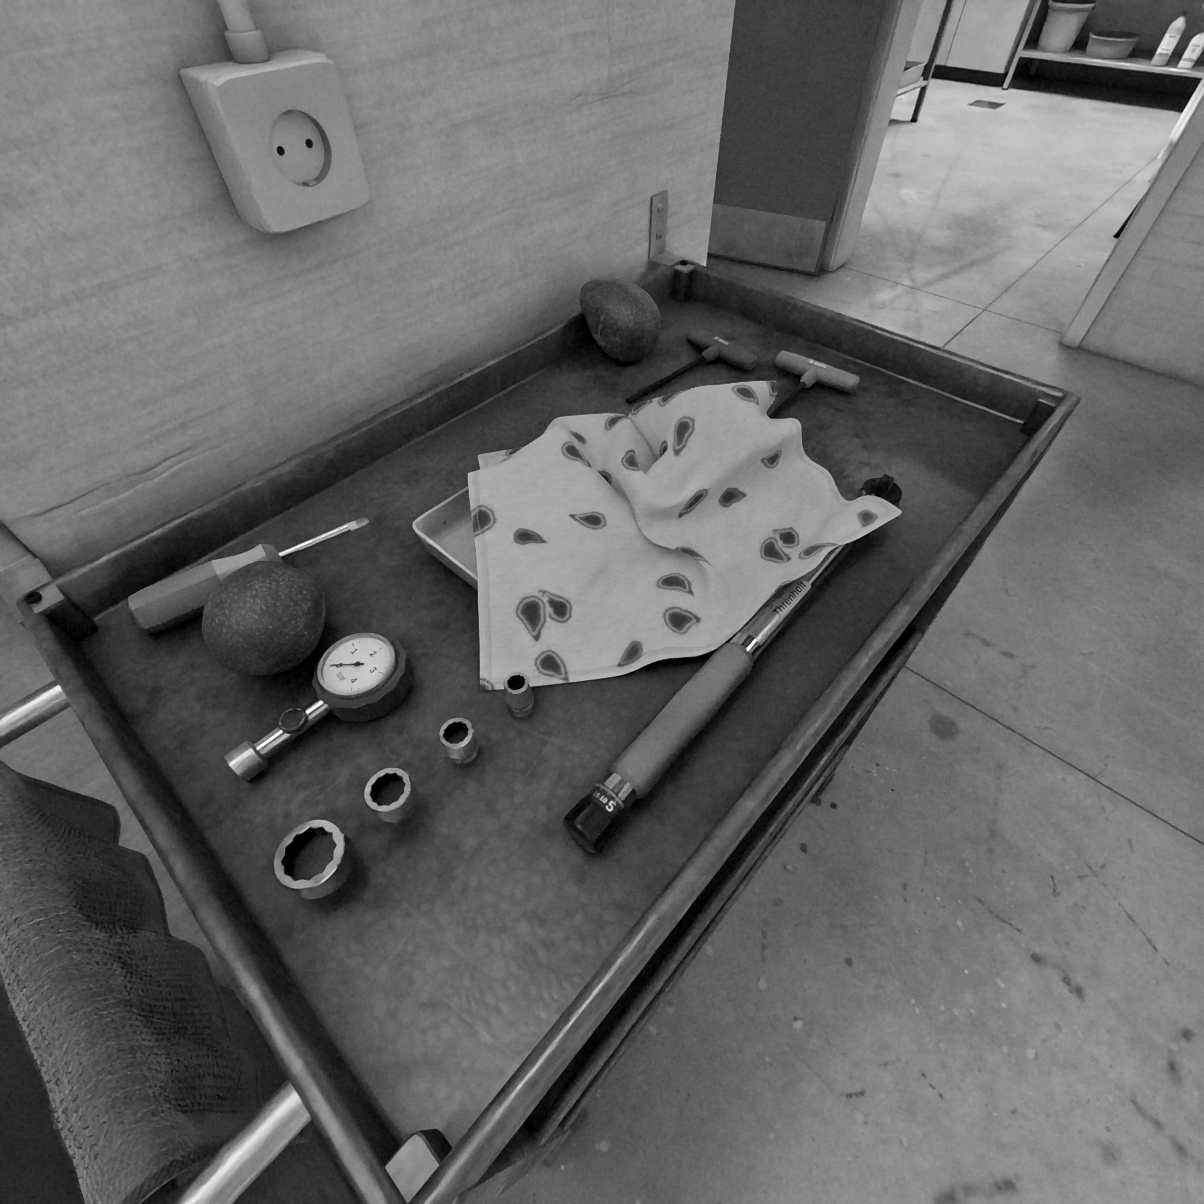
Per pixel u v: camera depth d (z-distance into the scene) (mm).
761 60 2290
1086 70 4789
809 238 2621
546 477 494
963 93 4699
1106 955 1040
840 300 2572
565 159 607
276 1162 695
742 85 2369
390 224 516
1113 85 4738
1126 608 1511
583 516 478
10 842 336
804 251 2665
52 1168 436
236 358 482
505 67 517
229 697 418
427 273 563
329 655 408
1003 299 2552
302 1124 266
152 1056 291
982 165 3630
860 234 3010
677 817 360
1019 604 1525
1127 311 2141
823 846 1162
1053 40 4477
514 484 482
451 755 366
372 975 312
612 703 409
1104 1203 851
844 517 490
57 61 337
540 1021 298
